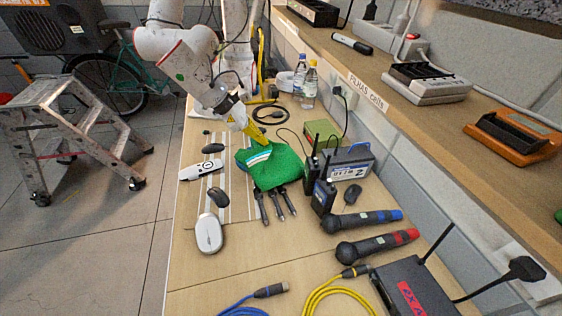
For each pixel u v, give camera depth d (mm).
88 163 1903
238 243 534
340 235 560
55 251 1351
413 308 412
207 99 509
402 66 376
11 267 1275
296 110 1002
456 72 434
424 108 324
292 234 557
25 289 1198
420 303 419
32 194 1492
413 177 584
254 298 450
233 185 661
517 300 389
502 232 396
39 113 1202
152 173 1850
